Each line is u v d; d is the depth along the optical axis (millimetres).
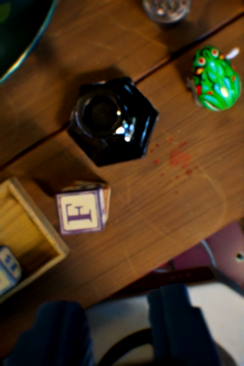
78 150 491
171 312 105
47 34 479
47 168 495
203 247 1103
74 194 412
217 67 436
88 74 483
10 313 514
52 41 480
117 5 474
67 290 509
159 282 597
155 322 104
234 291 567
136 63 480
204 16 473
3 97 488
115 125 304
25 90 486
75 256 504
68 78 484
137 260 503
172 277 607
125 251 502
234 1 471
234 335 570
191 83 479
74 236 502
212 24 474
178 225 497
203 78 443
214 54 433
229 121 484
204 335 96
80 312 124
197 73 444
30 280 480
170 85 481
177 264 1110
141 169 492
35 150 493
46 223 487
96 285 507
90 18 476
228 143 486
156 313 107
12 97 488
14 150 494
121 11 475
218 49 476
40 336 105
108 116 325
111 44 479
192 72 479
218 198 493
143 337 572
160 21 459
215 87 445
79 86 484
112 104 324
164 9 454
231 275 1225
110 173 493
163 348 95
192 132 486
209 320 569
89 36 478
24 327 515
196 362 88
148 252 501
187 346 93
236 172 489
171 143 488
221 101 453
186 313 104
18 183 492
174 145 488
